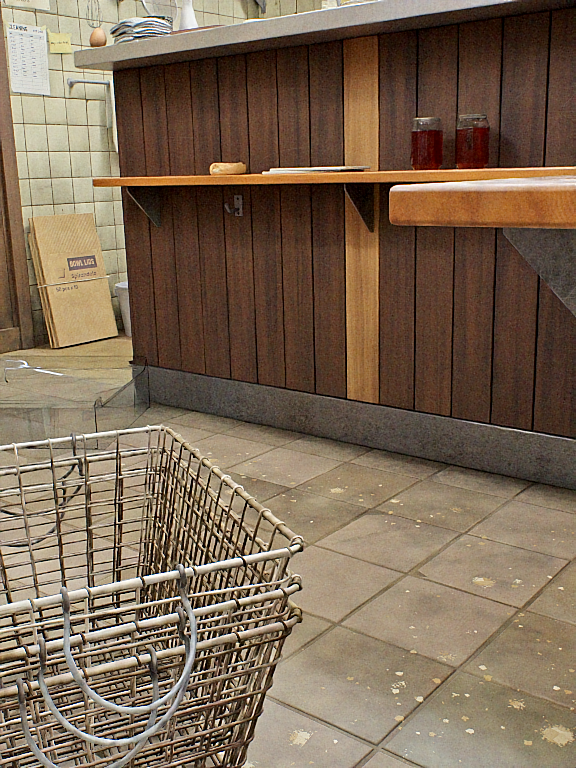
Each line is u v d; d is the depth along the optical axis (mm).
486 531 1576
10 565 1169
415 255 1880
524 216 436
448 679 1130
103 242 3599
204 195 2228
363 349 2015
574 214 420
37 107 3272
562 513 1647
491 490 1772
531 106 1653
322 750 996
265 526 1625
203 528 1624
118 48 2126
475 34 1691
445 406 1908
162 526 1198
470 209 453
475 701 1079
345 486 1817
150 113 2291
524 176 1561
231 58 2082
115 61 2146
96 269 3464
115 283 3677
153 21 2210
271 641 830
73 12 3342
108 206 3595
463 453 1901
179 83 2204
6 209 3213
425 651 1193
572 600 1320
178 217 2305
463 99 1734
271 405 2230
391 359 1971
